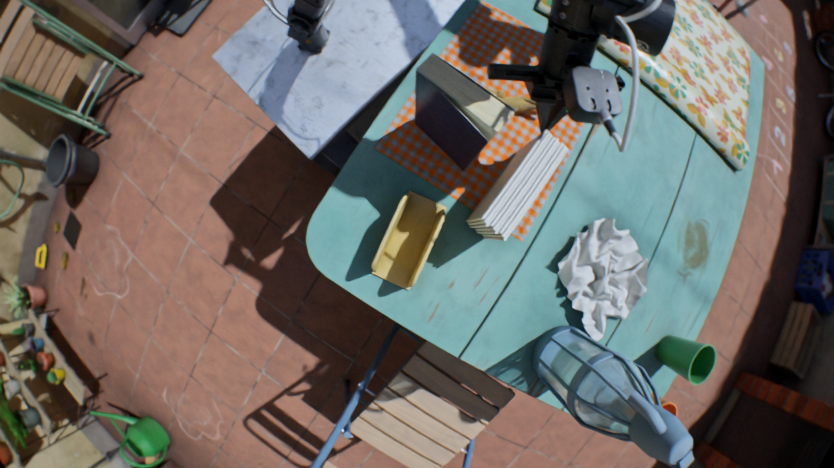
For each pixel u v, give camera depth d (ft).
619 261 1.533
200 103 4.139
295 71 1.904
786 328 3.752
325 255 1.598
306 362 3.927
